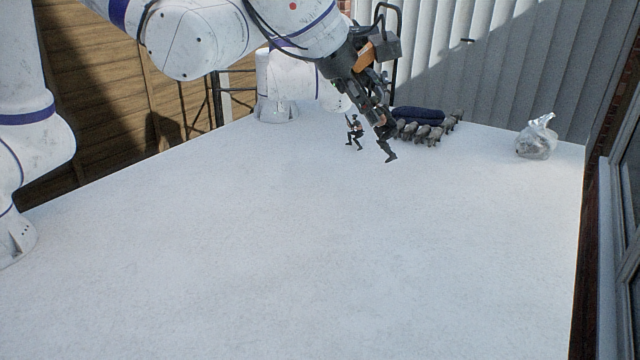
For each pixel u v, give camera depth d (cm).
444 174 128.8
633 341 100.8
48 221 103.5
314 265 89.8
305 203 112.6
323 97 111.0
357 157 139.2
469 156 140.9
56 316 76.0
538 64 292.7
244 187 120.2
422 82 346.9
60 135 99.1
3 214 86.9
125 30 55.4
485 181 124.9
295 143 149.3
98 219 104.6
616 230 147.2
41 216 105.5
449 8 310.4
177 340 71.6
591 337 120.0
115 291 82.0
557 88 292.2
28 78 85.9
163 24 51.3
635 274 116.5
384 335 73.1
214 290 82.7
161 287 83.2
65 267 88.2
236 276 86.4
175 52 52.8
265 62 156.8
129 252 93.0
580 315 144.7
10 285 83.0
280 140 151.6
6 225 87.8
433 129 149.6
